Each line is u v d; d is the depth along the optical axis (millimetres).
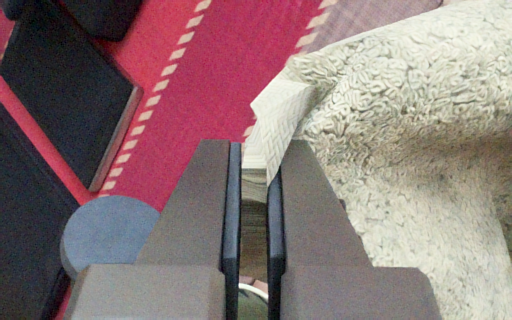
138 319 72
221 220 94
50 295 428
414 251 139
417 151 137
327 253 87
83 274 79
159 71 384
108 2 379
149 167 386
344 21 300
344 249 88
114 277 78
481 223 164
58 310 440
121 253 339
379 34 123
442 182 155
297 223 94
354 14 296
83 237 338
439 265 143
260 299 247
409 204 143
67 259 330
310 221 94
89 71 414
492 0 136
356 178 132
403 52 120
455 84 124
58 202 426
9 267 462
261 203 110
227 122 346
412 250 139
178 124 371
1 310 466
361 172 132
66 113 429
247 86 338
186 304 74
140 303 74
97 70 408
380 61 120
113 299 74
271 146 106
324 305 74
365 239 134
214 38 356
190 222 94
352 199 132
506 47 127
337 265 85
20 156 461
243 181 106
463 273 148
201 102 360
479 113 128
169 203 99
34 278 440
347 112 120
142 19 398
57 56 439
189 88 367
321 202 99
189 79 367
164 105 380
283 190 102
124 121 394
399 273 78
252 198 110
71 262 328
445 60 122
